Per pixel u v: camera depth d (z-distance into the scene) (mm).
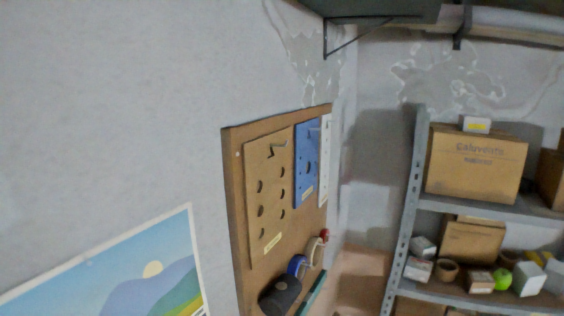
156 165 285
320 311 1128
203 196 363
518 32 630
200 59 320
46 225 179
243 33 387
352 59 995
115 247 243
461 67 878
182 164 321
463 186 726
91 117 209
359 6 538
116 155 238
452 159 723
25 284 157
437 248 1021
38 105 164
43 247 177
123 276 252
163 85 277
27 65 150
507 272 754
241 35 384
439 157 739
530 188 727
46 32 157
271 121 461
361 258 1311
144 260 278
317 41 650
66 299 192
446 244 955
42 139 172
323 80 723
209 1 312
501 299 718
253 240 444
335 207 1038
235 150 381
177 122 304
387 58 1006
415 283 870
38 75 160
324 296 1141
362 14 609
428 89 963
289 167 532
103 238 232
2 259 143
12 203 152
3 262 144
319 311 1110
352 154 1185
